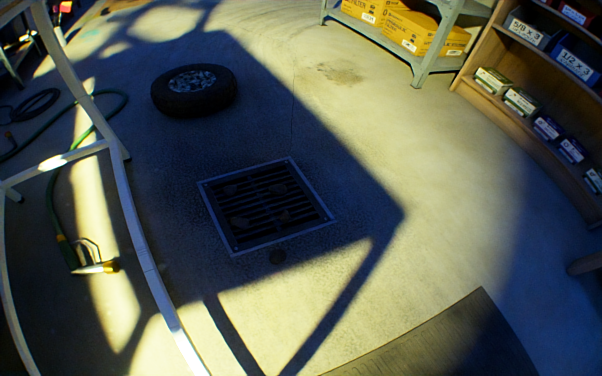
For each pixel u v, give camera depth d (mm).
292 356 583
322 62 1260
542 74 932
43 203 747
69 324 558
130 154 877
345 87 1148
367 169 901
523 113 974
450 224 808
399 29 1123
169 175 840
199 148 906
